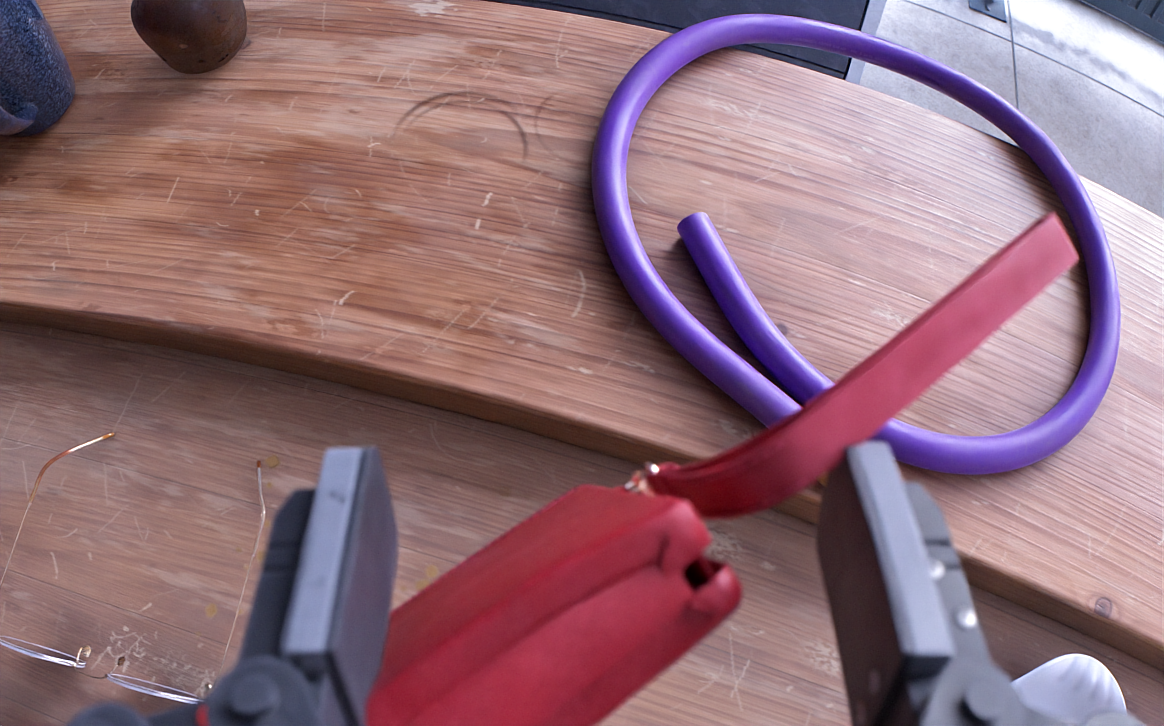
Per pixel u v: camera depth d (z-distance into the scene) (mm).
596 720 115
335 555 112
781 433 109
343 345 413
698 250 353
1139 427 292
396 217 411
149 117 460
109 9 481
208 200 442
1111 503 297
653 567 109
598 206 369
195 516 466
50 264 469
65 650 483
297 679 101
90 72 478
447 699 116
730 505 115
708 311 364
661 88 375
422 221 407
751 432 355
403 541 433
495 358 391
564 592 111
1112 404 298
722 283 348
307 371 442
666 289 355
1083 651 327
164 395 478
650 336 371
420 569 430
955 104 1028
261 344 427
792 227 353
